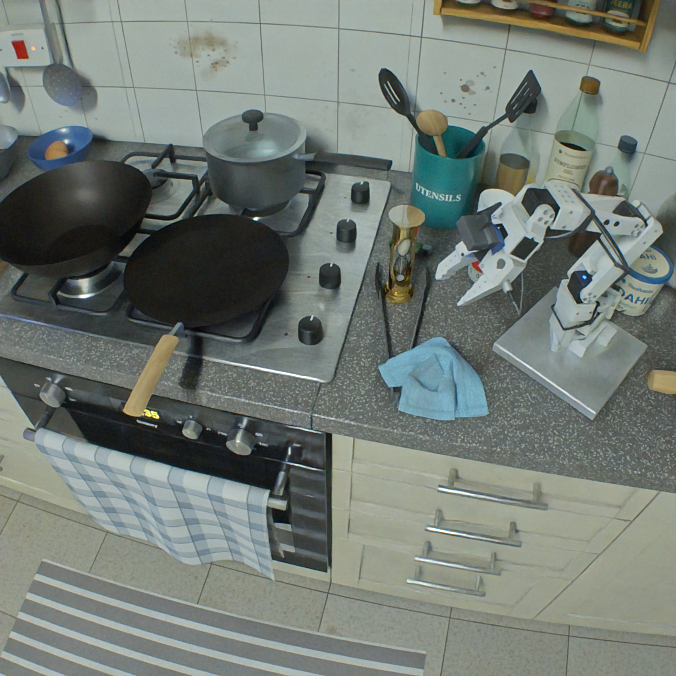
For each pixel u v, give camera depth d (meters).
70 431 1.026
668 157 0.996
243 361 0.831
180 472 0.913
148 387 0.689
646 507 0.819
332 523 1.088
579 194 0.643
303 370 0.821
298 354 0.841
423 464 0.868
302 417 0.789
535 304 0.924
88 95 1.188
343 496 0.992
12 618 1.383
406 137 1.115
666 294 0.949
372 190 1.117
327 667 1.346
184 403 0.844
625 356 0.829
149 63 1.104
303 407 0.787
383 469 0.893
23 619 1.380
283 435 0.842
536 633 1.401
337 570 1.283
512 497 0.811
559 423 0.771
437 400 0.777
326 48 1.012
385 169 0.908
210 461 0.963
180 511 1.002
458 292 0.939
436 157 0.939
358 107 1.090
